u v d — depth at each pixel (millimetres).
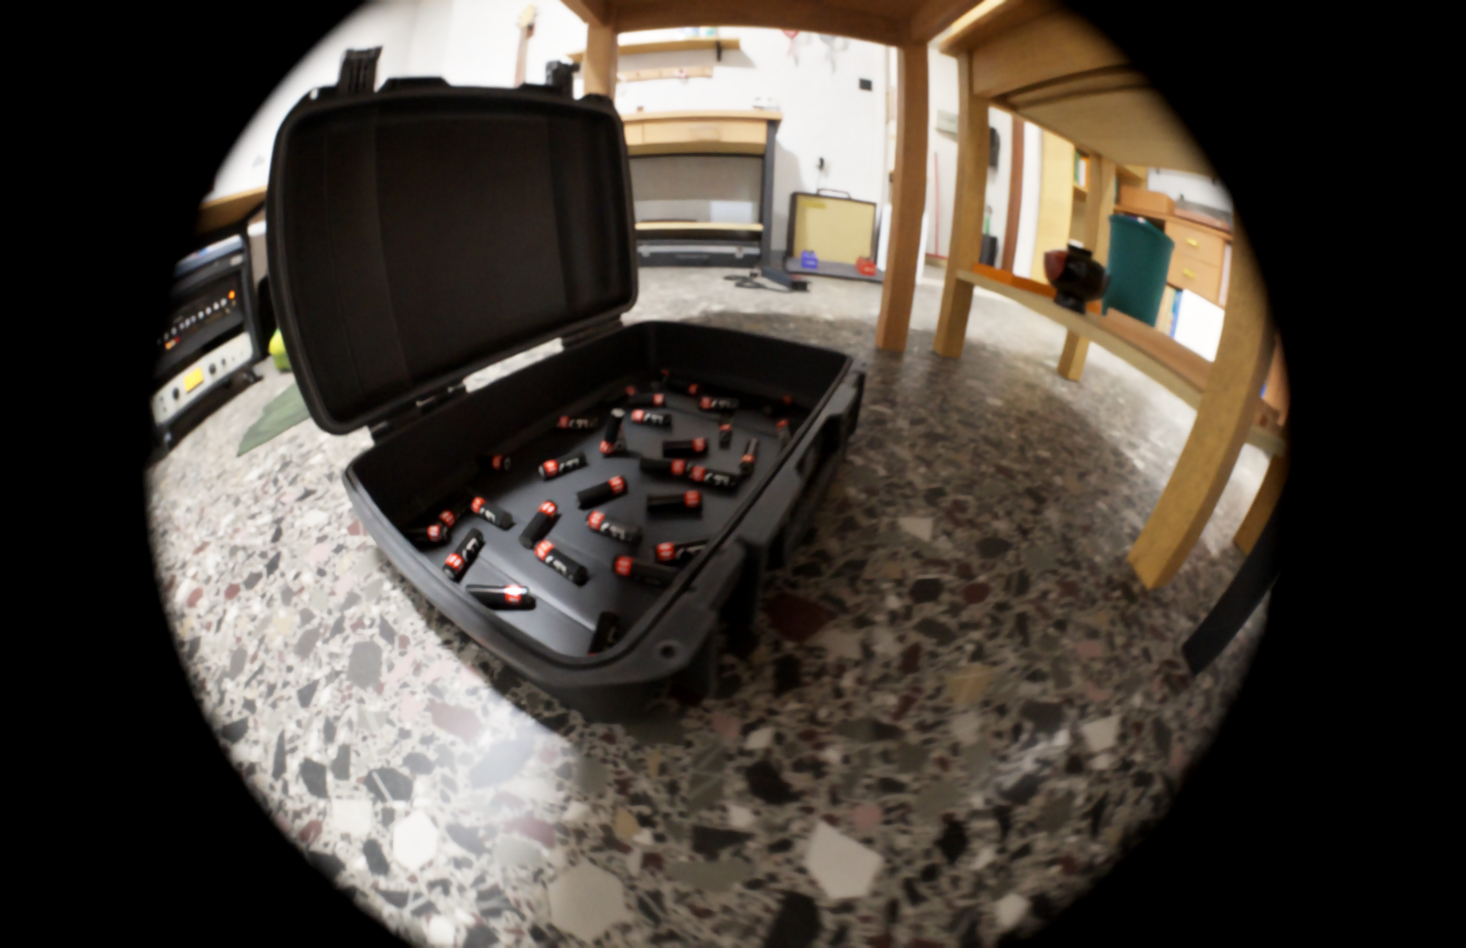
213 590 195
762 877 134
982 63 439
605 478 409
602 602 281
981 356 878
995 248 3387
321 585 255
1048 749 168
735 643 265
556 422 482
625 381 605
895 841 143
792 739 206
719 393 587
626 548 329
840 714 218
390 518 319
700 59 1596
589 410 535
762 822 162
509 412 441
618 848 145
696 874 136
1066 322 422
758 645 264
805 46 1506
